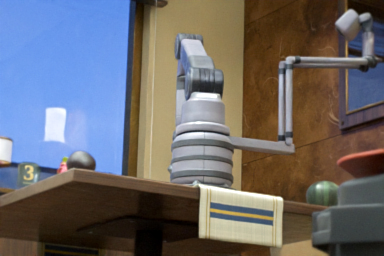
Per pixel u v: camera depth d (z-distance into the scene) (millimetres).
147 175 4043
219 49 4347
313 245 1048
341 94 3767
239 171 4275
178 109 3141
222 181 2724
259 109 4239
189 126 2756
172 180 2760
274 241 2550
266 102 4204
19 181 3109
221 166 2729
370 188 1047
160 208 2591
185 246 3201
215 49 4336
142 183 2395
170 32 4235
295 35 4107
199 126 2747
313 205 2644
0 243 3659
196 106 2778
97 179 2337
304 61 2917
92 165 2414
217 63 4327
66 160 2676
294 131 4012
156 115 4120
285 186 4005
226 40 4376
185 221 2764
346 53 3770
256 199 2542
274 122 4135
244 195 2527
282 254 3257
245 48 4401
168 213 2656
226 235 2477
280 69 2932
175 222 2773
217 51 4340
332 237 1028
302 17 4086
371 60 3005
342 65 3018
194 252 3321
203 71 2818
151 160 4066
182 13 4285
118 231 2909
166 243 3153
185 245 3181
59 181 2361
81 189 2389
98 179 2338
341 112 3750
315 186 2840
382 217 1011
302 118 3981
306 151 3927
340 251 1037
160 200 2490
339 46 3821
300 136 3974
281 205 2580
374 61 3001
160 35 4207
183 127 2768
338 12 3859
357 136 3688
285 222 2733
